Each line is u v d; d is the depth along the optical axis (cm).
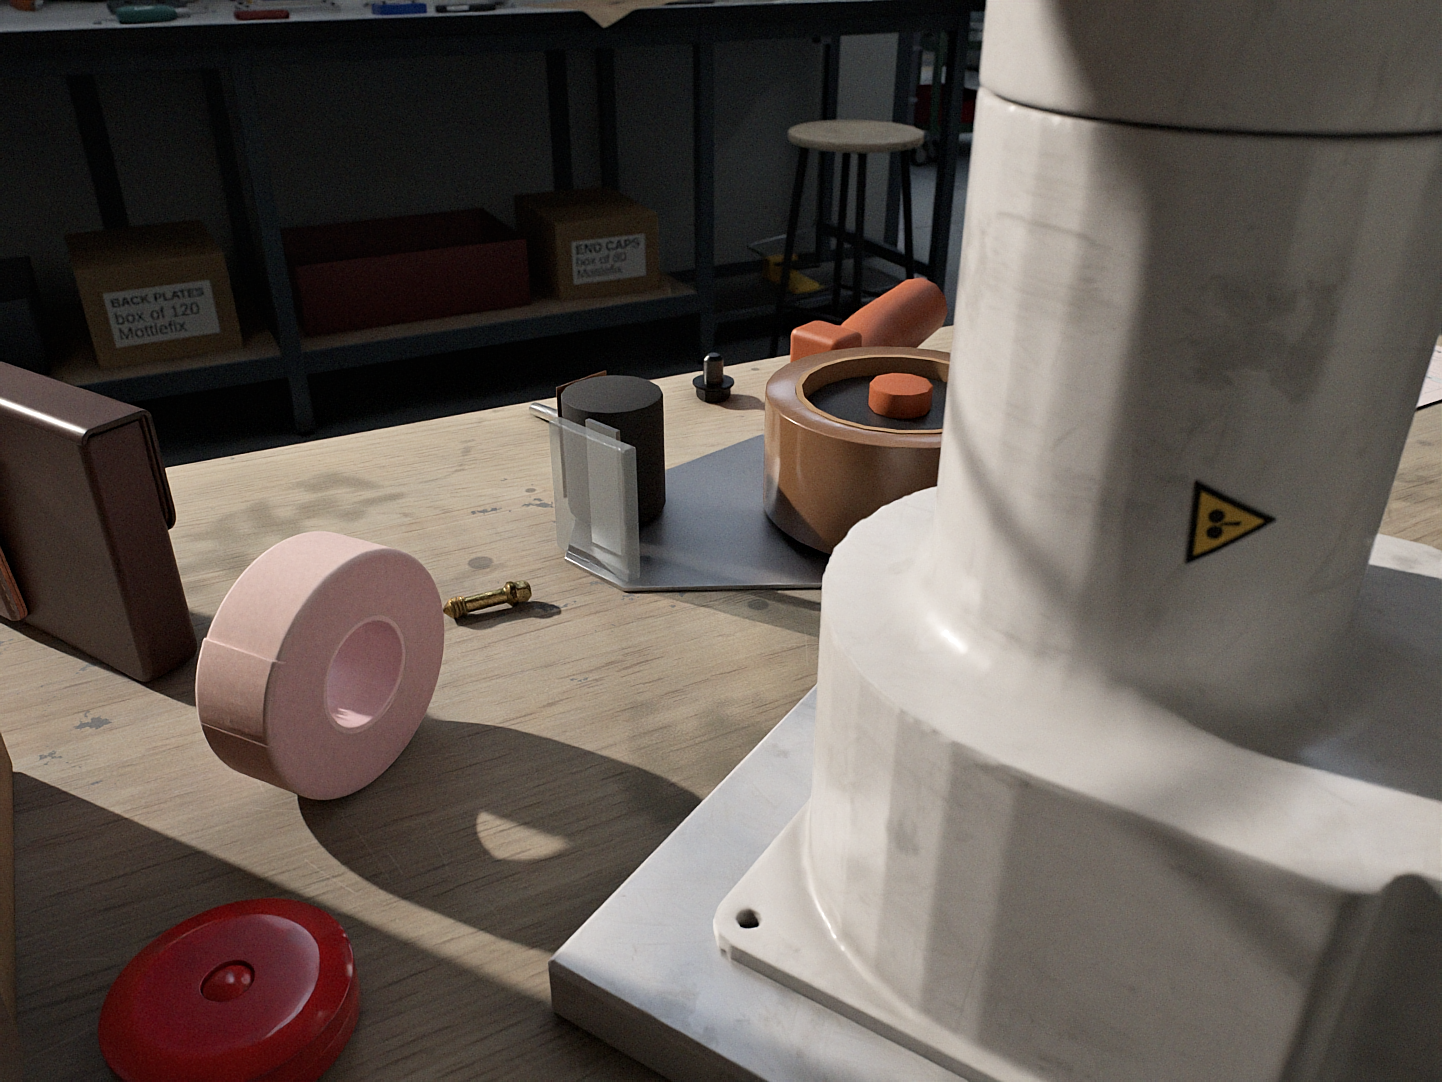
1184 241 16.6
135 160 294.8
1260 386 17.3
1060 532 19.5
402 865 29.8
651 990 24.4
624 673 37.2
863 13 289.2
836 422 41.8
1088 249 17.4
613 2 274.8
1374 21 15.0
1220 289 16.7
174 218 304.6
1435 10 15.1
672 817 31.4
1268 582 19.0
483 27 249.0
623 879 29.4
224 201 308.4
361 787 32.0
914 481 40.5
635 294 307.0
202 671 28.7
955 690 21.1
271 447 268.6
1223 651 19.5
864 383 47.0
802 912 25.6
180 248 262.0
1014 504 20.0
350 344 270.4
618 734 34.5
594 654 38.1
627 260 304.2
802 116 377.3
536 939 27.7
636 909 26.3
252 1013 24.0
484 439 53.2
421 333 277.4
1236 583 18.9
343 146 316.4
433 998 26.2
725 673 37.2
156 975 24.8
